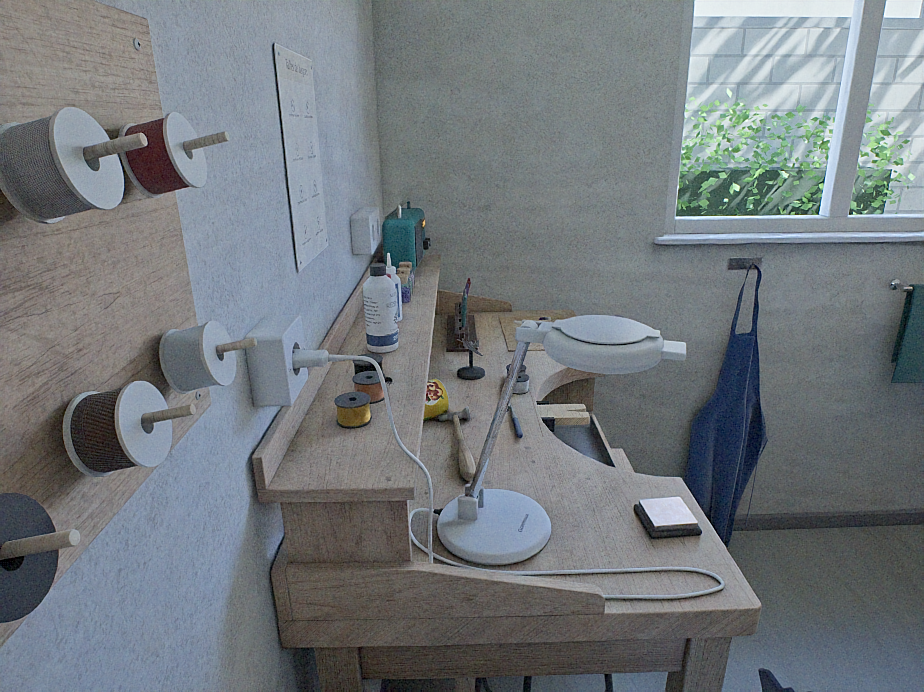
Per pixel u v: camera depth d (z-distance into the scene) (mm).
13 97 284
